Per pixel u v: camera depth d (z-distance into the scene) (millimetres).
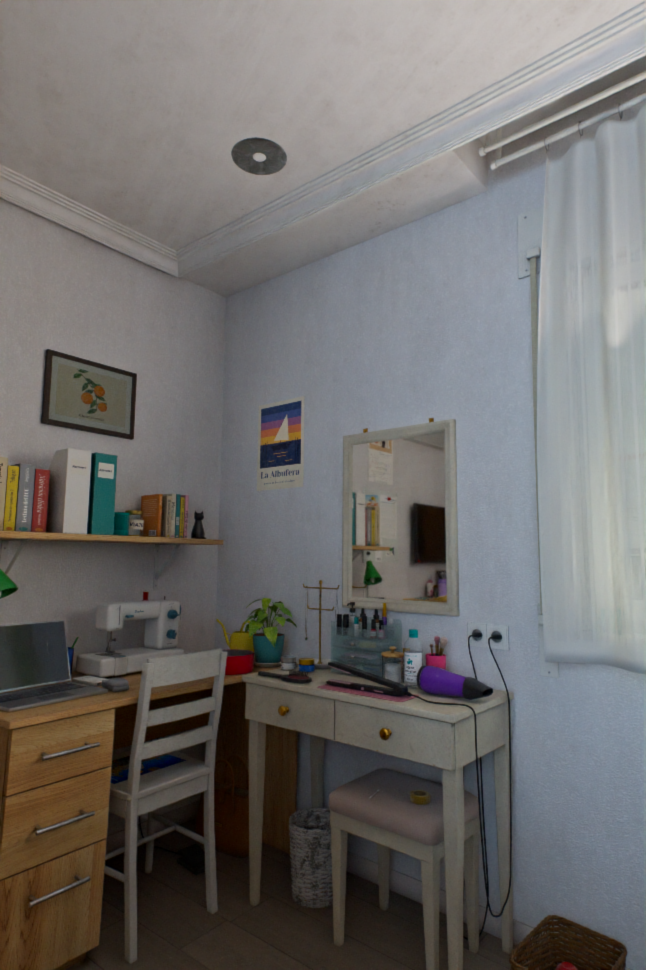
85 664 2304
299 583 2683
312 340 2783
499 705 1946
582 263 1907
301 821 2306
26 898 1701
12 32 1702
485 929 2012
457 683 1881
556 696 1944
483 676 2103
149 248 2762
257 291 3060
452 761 1695
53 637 2170
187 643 2872
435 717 1723
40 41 1727
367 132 2045
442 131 2007
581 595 1825
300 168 2230
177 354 2946
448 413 2293
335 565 2564
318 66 1784
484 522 2156
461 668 2157
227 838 2505
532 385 2097
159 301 2888
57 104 1952
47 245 2488
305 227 2541
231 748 2776
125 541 2371
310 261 2824
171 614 2496
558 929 1838
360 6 1600
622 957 1673
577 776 1884
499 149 2124
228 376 3138
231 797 2521
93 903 1844
